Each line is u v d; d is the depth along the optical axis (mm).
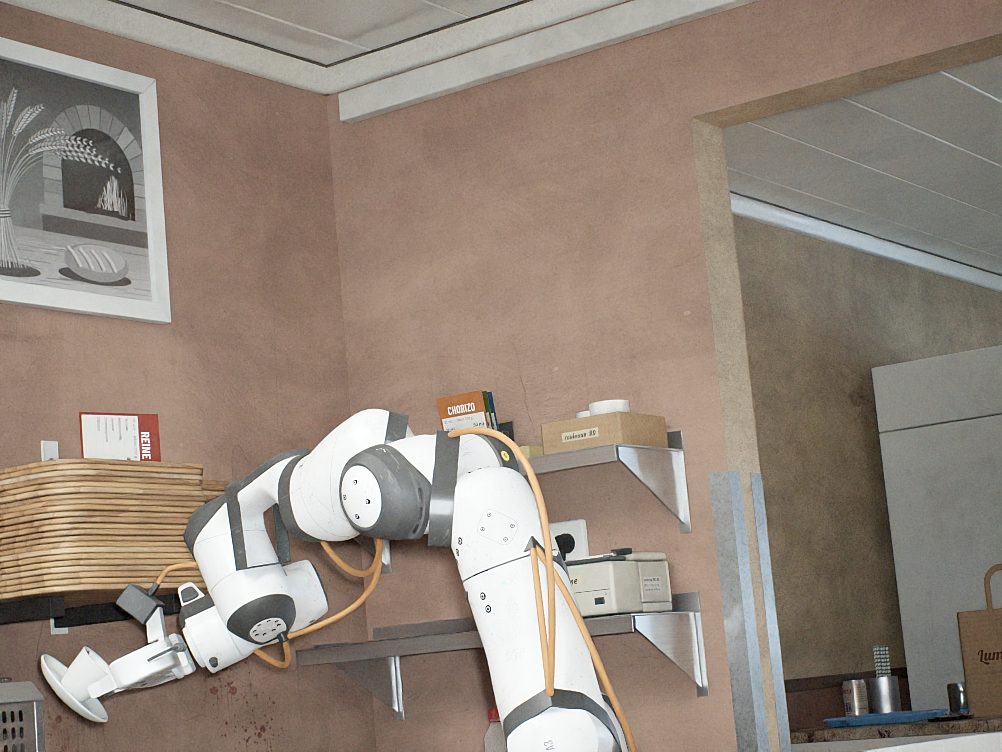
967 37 3298
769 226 5716
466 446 2203
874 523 5973
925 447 5887
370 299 4005
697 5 3564
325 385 3962
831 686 5551
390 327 3969
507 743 2000
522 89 3823
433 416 3890
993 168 5480
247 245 3838
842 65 3429
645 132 3653
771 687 3500
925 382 5902
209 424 3669
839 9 3440
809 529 5612
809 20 3473
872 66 3395
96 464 2903
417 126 3968
